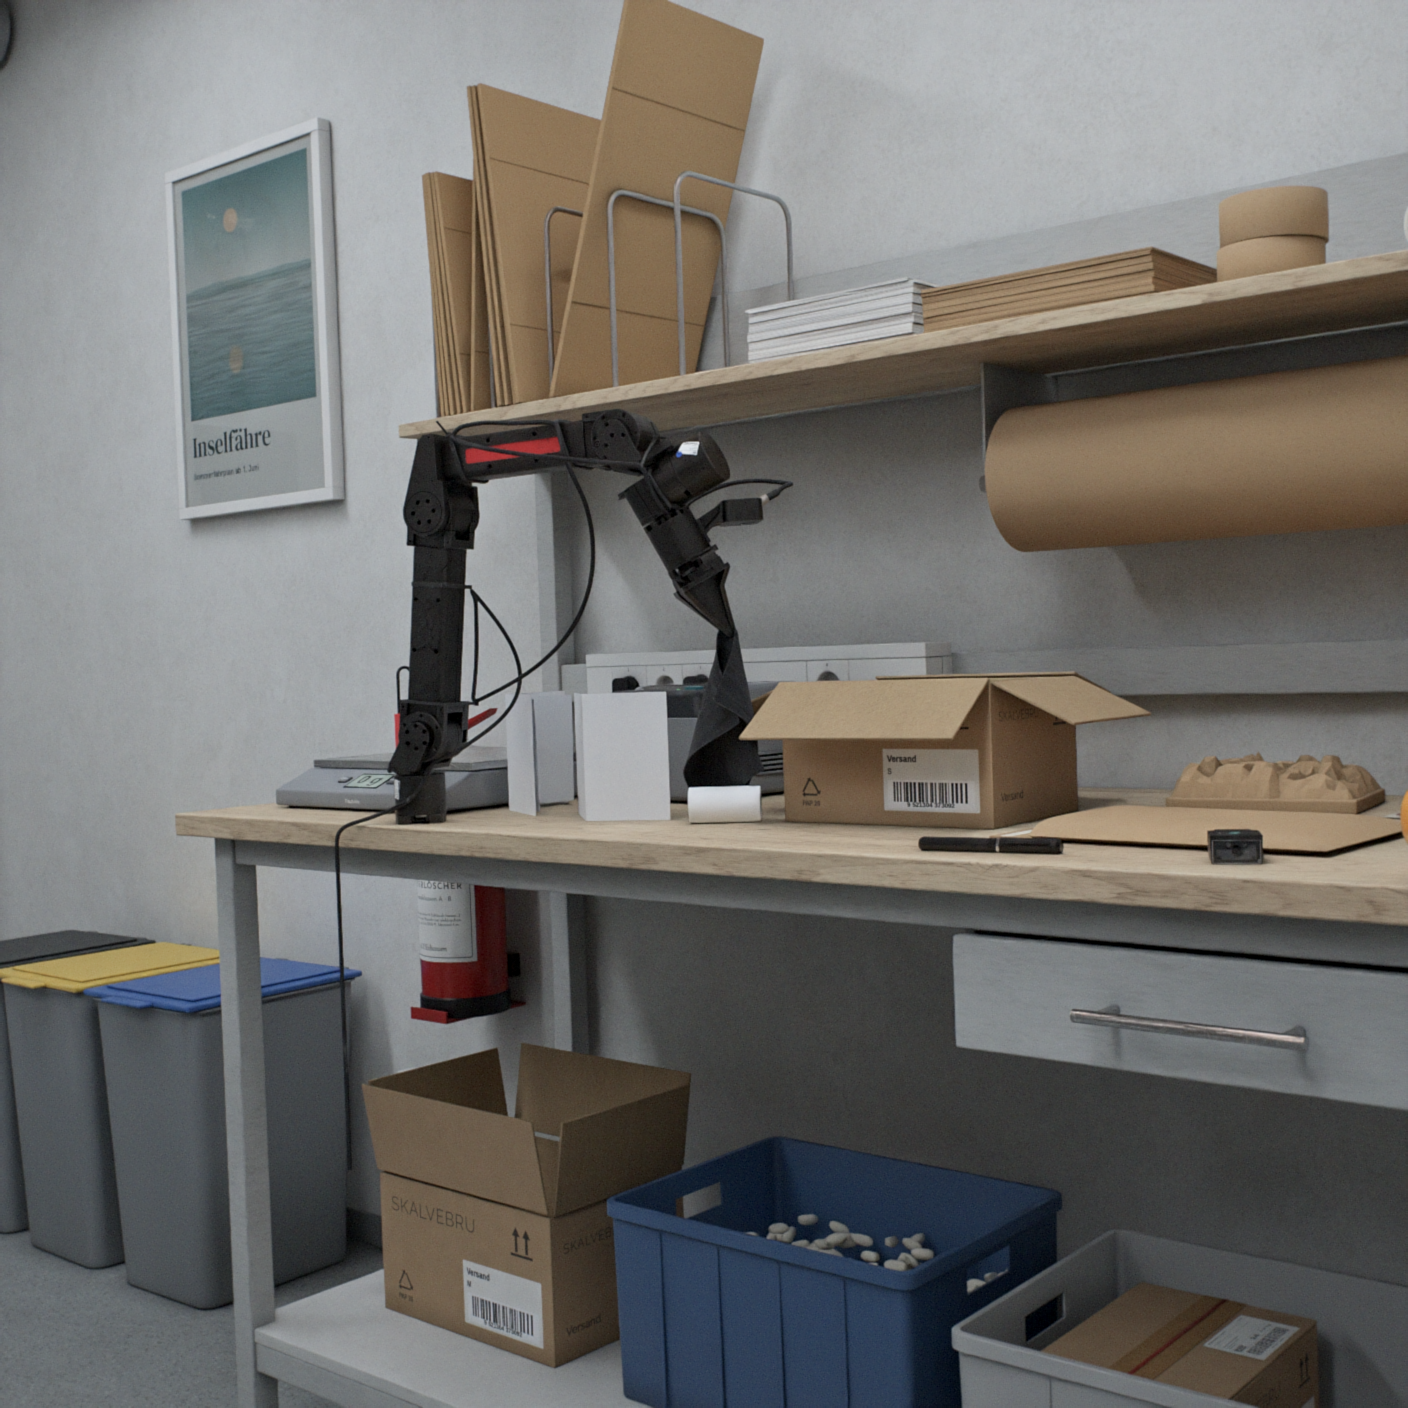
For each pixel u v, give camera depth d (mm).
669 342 2515
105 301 3723
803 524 2536
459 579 2058
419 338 3068
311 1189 3108
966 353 2023
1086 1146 2278
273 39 3304
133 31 3610
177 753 3618
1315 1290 1884
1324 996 1362
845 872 1616
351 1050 3280
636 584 2756
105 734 3796
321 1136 3122
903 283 2055
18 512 3999
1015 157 2285
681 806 2170
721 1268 1970
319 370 3221
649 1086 2418
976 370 2151
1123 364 2151
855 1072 2517
